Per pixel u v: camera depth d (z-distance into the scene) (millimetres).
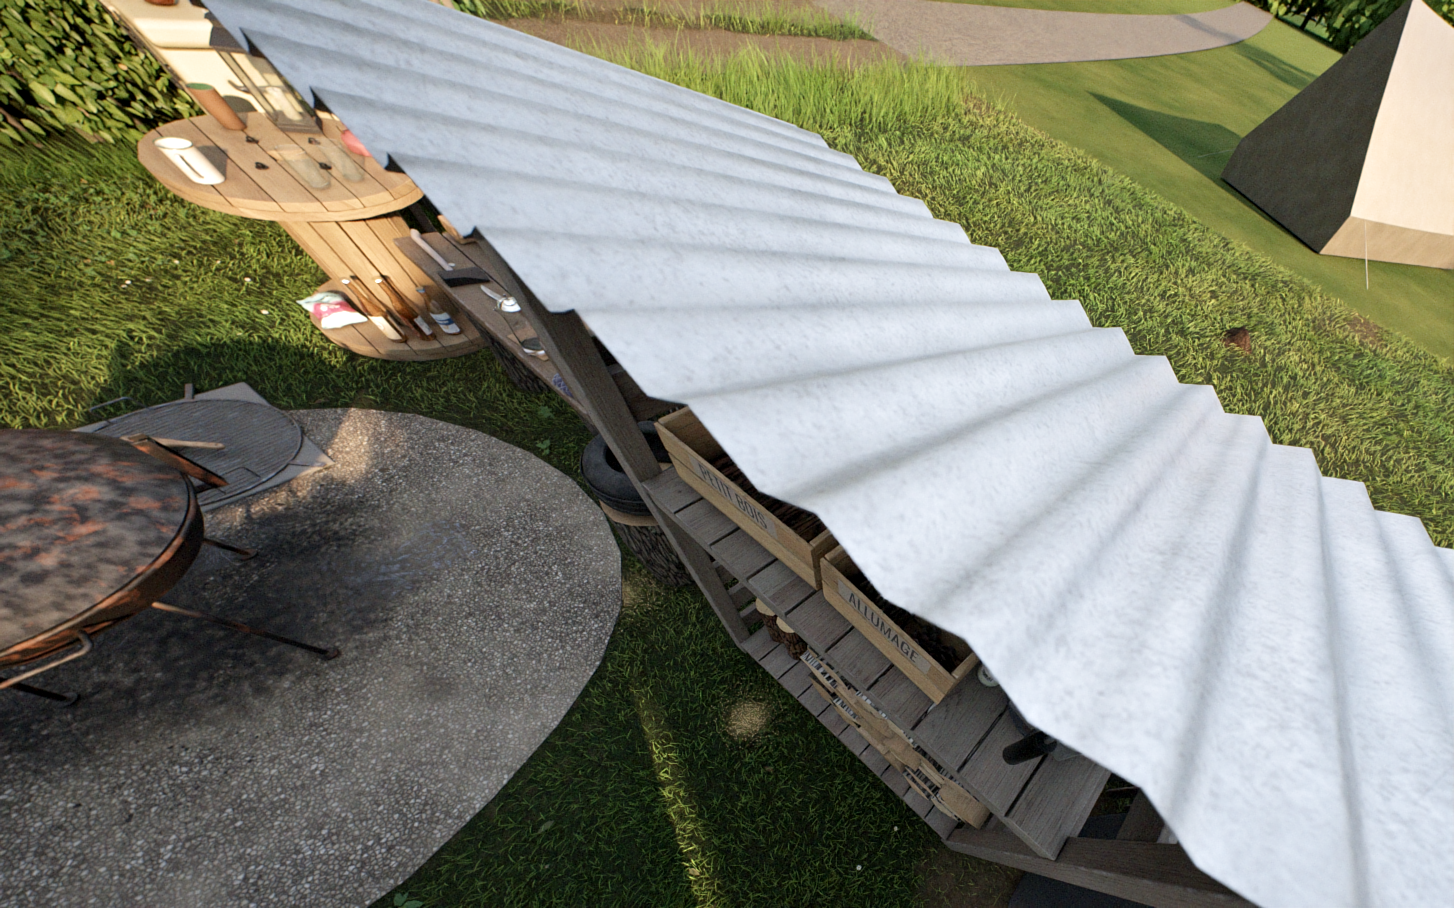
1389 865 165
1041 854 633
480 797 1164
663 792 1260
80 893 943
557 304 197
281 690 1181
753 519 659
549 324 512
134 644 1161
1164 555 244
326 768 1125
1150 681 164
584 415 1326
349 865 1050
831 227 378
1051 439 281
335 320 1701
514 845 1135
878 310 296
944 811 1270
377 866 1060
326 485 1467
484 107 279
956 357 288
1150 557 243
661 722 1346
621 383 630
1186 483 339
